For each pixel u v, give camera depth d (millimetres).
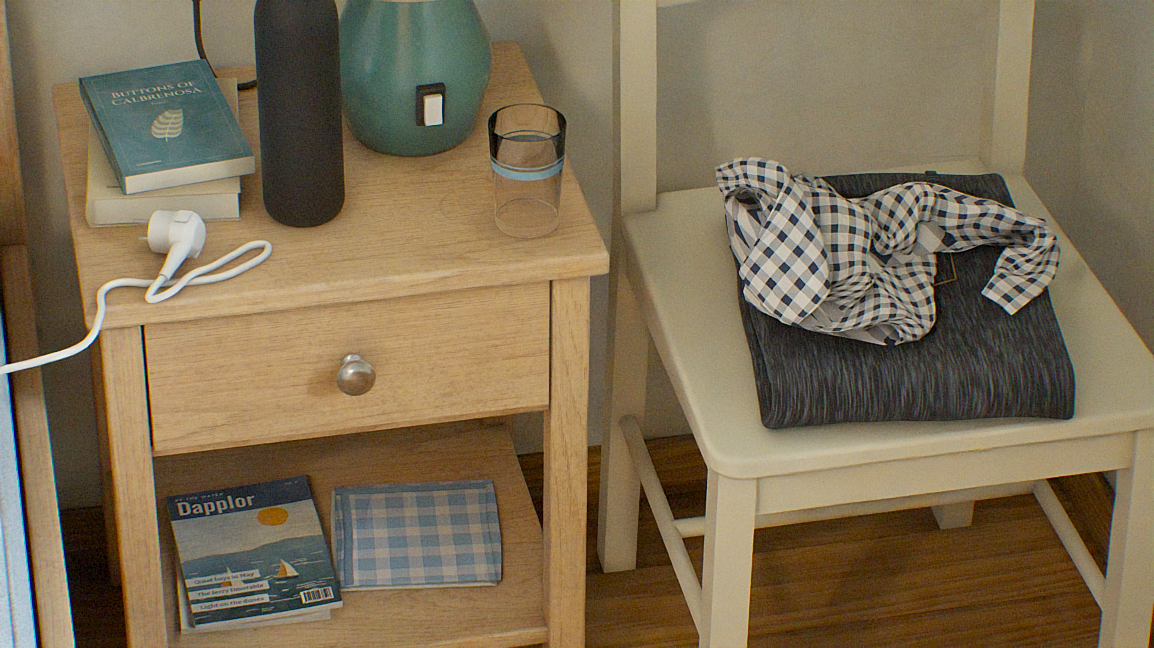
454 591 2877
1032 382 2561
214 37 2860
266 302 2536
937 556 3173
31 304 2769
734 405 2599
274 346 2583
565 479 2730
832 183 2807
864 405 2550
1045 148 3138
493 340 2629
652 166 2841
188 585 2858
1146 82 2948
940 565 3160
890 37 3024
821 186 2741
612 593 3115
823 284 2568
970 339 2601
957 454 2606
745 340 2683
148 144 2637
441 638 2818
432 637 2819
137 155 2621
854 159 3093
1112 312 2728
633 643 3048
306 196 2590
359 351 2604
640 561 3160
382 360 2614
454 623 2836
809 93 3038
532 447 3200
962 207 2705
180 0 2832
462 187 2675
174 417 2599
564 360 2659
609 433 3030
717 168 2677
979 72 3069
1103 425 2596
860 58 3029
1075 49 3080
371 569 2891
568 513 2751
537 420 3182
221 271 2555
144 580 2687
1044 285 2647
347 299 2552
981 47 3054
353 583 2871
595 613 3087
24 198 2834
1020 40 2866
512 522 2968
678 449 3226
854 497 2607
